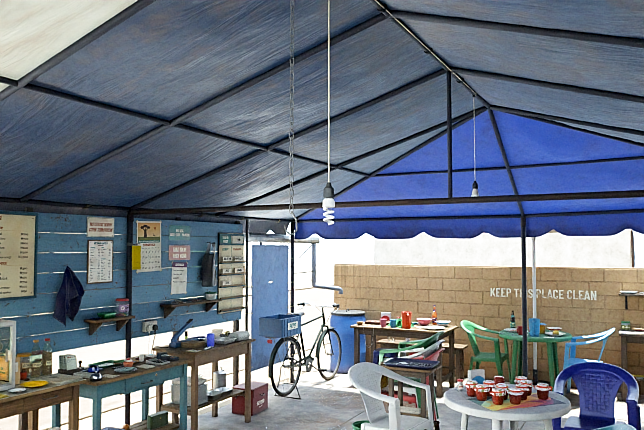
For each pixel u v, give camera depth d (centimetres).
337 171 571.7
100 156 381.2
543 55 288.4
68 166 381.4
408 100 418.6
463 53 333.6
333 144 469.3
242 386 607.2
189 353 504.1
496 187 586.7
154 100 321.9
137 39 256.8
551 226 611.0
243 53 290.5
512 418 349.5
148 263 529.9
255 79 326.5
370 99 405.2
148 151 388.4
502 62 325.2
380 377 460.3
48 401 376.5
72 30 238.2
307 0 262.2
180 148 396.8
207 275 592.6
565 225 604.5
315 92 357.1
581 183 544.3
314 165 528.0
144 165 406.5
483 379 414.9
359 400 655.5
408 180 610.0
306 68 328.4
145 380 450.4
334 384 732.3
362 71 346.7
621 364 648.5
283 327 634.8
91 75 278.4
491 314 757.6
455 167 572.6
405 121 455.3
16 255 415.2
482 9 238.0
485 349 758.9
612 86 316.8
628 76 288.8
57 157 357.5
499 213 629.1
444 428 552.8
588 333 703.2
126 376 428.9
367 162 563.2
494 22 266.6
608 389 439.5
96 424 407.5
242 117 373.6
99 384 407.1
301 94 355.5
